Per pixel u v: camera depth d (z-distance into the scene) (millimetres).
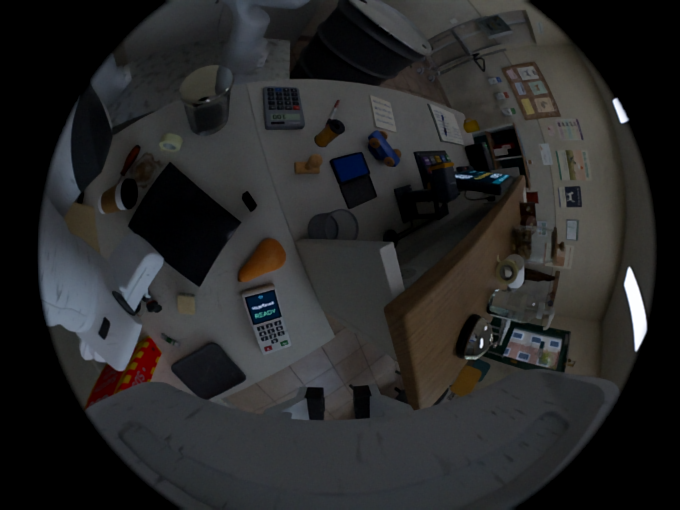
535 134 1385
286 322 442
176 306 296
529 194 784
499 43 833
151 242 253
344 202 508
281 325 409
